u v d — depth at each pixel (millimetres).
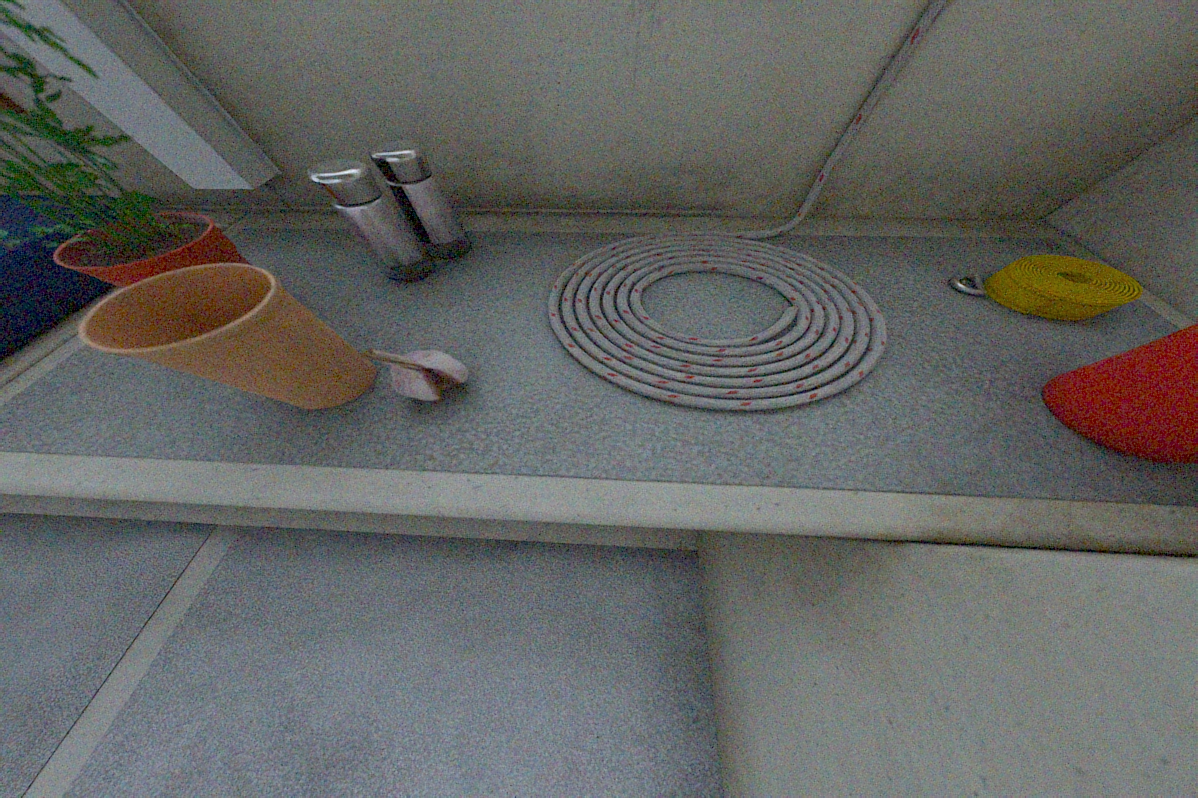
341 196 248
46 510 630
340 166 242
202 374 175
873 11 244
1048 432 222
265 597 538
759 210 402
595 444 222
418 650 494
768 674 324
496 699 460
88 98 286
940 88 284
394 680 474
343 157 366
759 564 355
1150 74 269
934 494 200
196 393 253
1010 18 244
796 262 331
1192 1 232
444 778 417
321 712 455
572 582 544
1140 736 107
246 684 474
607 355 258
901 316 292
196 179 353
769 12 247
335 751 433
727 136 327
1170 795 101
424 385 217
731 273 331
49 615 528
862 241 365
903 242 363
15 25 138
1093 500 195
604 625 509
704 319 294
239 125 340
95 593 545
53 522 615
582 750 430
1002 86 281
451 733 441
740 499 200
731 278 329
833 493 201
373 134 342
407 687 469
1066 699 124
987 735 147
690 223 397
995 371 254
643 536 586
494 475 211
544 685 468
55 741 443
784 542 312
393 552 575
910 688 183
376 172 380
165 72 285
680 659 483
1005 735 141
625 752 428
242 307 211
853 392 244
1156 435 192
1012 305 293
